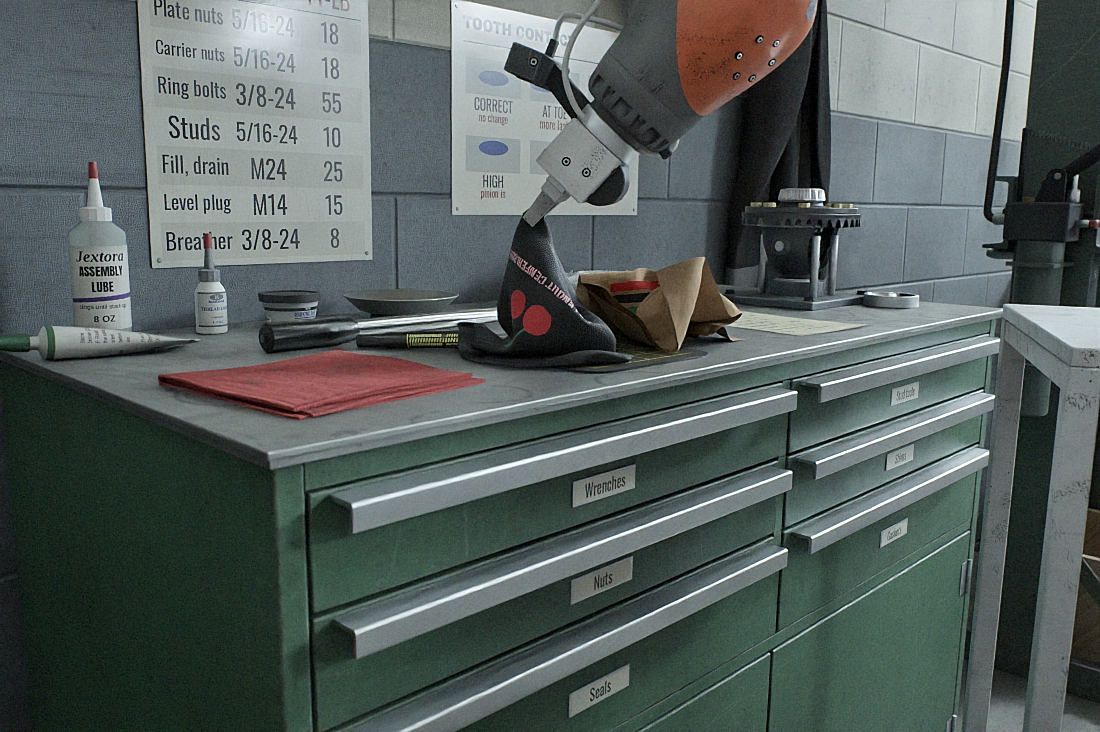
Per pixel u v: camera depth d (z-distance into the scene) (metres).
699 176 1.786
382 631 0.618
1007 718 1.890
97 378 0.775
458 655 0.706
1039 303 1.846
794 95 1.800
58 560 0.888
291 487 0.585
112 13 1.005
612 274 1.027
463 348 0.899
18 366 0.887
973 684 1.156
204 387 0.708
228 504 0.621
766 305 1.400
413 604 0.644
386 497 0.606
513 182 1.447
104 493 0.781
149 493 0.713
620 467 0.816
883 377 1.106
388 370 0.799
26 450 0.919
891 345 1.173
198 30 1.071
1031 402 1.879
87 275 0.919
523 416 0.711
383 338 0.948
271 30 1.134
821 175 1.903
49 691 0.959
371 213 1.270
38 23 0.956
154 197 1.061
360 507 0.592
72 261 0.921
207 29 1.078
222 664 0.657
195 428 0.620
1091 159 1.775
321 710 0.623
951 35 2.502
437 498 0.637
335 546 0.614
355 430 0.612
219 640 0.656
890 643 1.291
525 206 1.471
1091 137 1.846
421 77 1.302
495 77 1.394
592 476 0.789
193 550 0.669
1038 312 1.013
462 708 0.680
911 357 1.192
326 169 1.213
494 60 1.388
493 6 1.377
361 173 1.251
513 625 0.745
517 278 0.885
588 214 1.577
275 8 1.134
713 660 0.966
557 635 0.785
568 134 0.847
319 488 0.608
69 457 0.832
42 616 0.945
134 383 0.756
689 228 1.785
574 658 0.764
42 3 0.956
